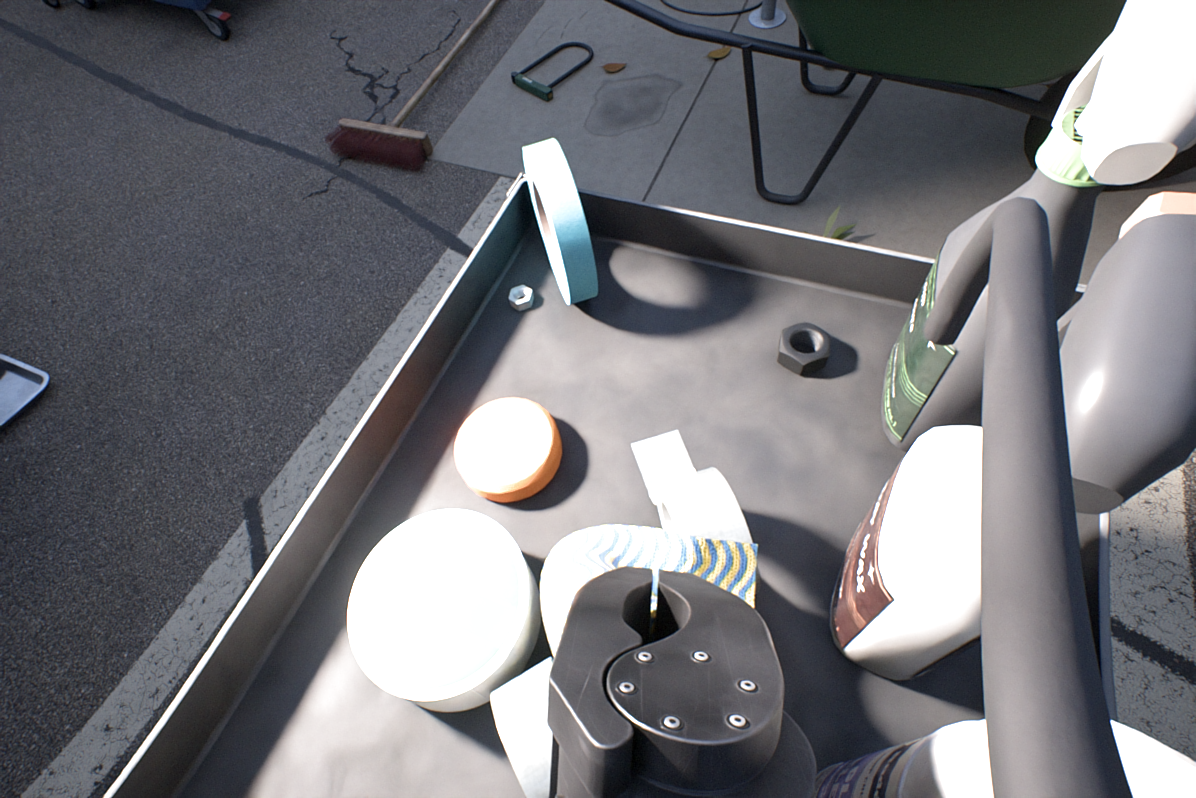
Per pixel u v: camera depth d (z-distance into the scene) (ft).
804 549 1.446
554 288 1.941
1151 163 0.873
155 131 7.421
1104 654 1.138
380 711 1.377
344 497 1.582
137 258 6.316
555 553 1.306
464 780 1.291
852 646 1.243
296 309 5.708
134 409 5.334
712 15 7.258
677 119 6.411
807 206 5.590
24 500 4.993
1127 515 3.973
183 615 4.353
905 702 1.270
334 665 1.438
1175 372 0.603
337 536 1.595
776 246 1.775
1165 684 3.543
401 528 1.418
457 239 5.931
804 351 1.717
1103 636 1.151
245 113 7.406
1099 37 3.885
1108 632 1.154
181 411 5.264
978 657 1.297
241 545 4.571
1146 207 0.720
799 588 1.404
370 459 1.636
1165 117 0.842
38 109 7.850
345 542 1.590
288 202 6.490
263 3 8.700
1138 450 0.610
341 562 1.563
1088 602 1.212
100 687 4.177
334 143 6.612
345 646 1.457
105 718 4.075
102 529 4.776
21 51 8.518
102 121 7.630
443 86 7.218
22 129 7.656
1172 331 0.620
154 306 5.940
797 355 1.639
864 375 1.658
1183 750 3.417
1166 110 0.839
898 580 0.978
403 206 6.256
